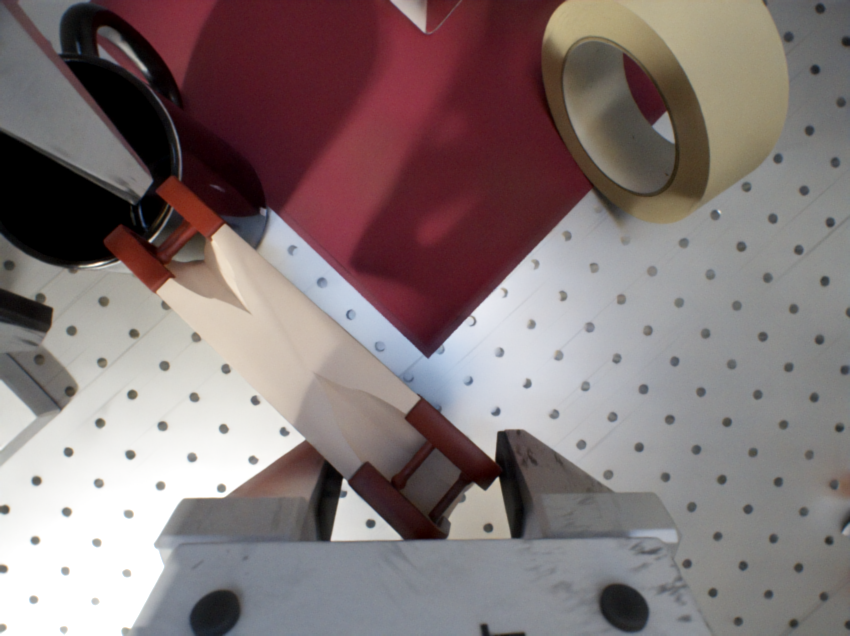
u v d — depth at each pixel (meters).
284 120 0.278
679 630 0.062
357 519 0.293
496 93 0.282
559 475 0.107
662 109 0.285
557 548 0.073
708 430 0.298
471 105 0.282
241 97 0.277
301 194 0.280
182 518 0.087
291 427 0.289
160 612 0.064
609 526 0.086
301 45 0.277
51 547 0.288
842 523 0.304
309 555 0.072
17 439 0.268
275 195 0.280
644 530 0.086
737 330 0.296
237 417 0.288
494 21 0.280
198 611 0.062
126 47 0.230
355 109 0.279
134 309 0.283
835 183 0.294
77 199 0.235
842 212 0.295
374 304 0.285
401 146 0.281
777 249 0.295
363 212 0.282
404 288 0.285
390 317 0.285
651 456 0.298
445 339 0.287
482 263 0.286
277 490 0.101
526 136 0.283
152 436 0.287
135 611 0.291
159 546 0.083
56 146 0.096
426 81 0.280
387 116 0.280
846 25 0.290
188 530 0.085
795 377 0.299
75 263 0.187
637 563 0.071
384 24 0.278
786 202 0.294
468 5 0.279
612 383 0.295
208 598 0.064
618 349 0.294
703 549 0.302
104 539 0.289
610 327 0.293
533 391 0.293
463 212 0.284
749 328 0.296
